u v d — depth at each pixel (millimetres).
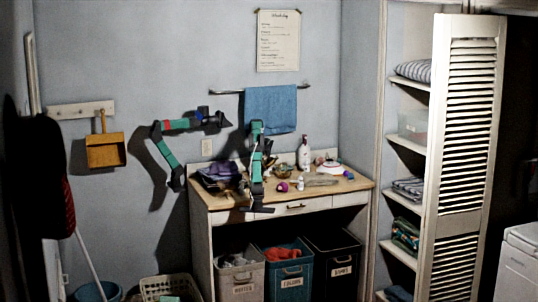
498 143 2853
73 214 1704
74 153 3479
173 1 3443
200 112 3491
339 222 4135
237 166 3645
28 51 2134
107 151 3472
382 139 3536
